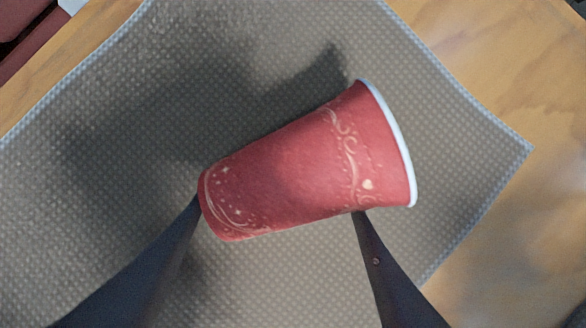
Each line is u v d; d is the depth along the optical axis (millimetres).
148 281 102
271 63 195
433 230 195
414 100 196
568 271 201
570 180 202
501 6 203
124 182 191
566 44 204
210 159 193
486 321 198
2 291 188
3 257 188
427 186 196
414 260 195
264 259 193
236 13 195
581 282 201
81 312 88
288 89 195
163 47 193
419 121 195
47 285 189
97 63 191
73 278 189
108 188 191
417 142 195
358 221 162
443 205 196
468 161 196
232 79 195
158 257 112
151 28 192
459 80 201
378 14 197
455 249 199
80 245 190
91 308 90
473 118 197
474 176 196
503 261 200
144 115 192
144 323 94
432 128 195
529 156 202
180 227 129
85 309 89
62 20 487
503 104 202
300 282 193
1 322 187
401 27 197
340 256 194
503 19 203
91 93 190
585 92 204
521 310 199
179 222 131
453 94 197
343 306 193
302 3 196
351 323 193
